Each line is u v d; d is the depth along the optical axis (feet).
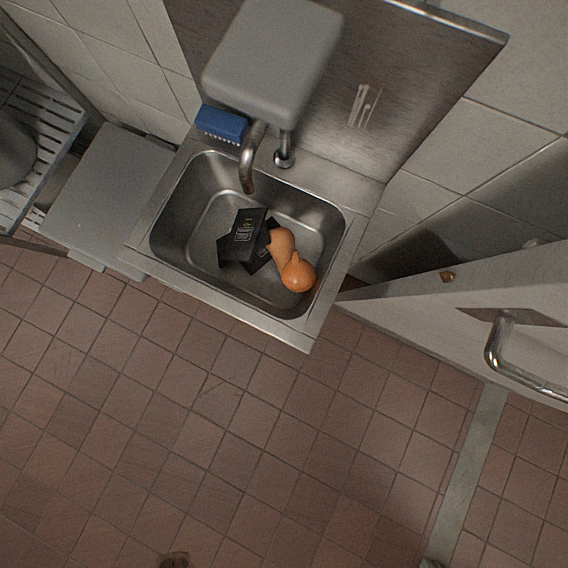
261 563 3.813
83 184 2.415
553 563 3.739
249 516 3.899
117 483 3.999
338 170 1.584
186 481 3.981
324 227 1.870
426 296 1.204
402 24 0.788
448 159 1.233
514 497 3.867
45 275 4.486
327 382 4.148
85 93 2.426
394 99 1.026
